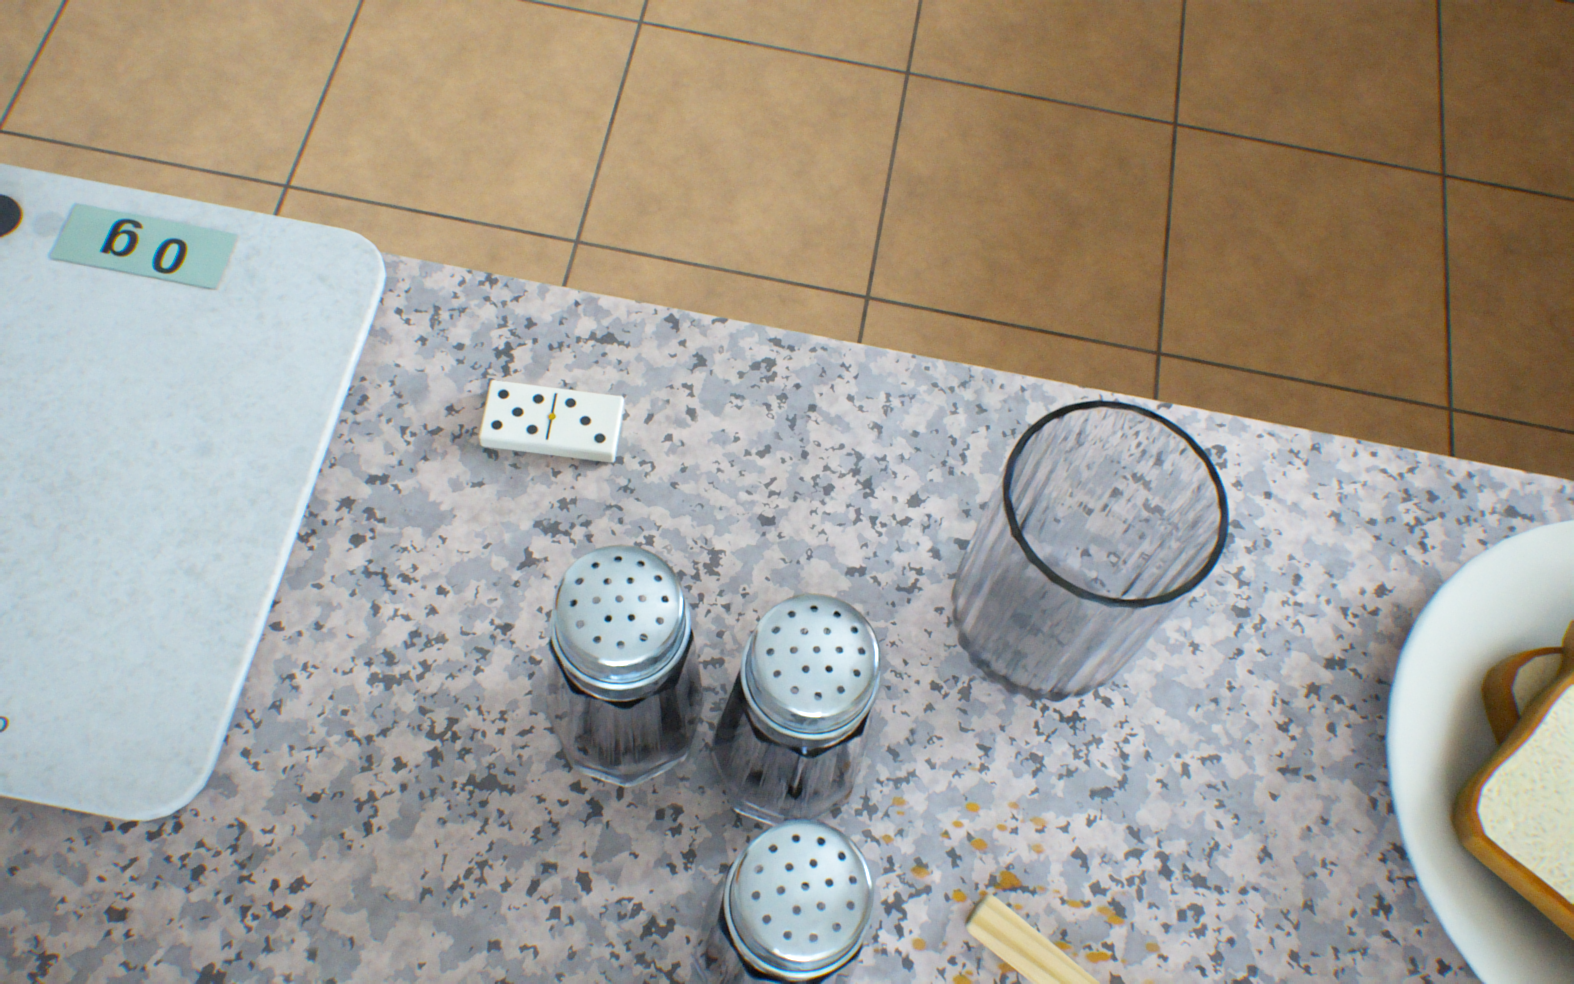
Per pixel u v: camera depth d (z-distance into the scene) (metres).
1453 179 1.793
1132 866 0.480
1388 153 1.803
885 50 1.811
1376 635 0.522
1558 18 1.924
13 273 0.521
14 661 0.462
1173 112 1.804
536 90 1.742
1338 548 0.536
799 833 0.373
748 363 0.550
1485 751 0.497
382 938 0.452
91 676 0.461
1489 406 1.655
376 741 0.478
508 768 0.477
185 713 0.459
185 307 0.521
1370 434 1.627
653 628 0.394
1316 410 1.635
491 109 1.725
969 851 0.477
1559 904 0.454
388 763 0.475
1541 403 1.662
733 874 0.384
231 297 0.524
